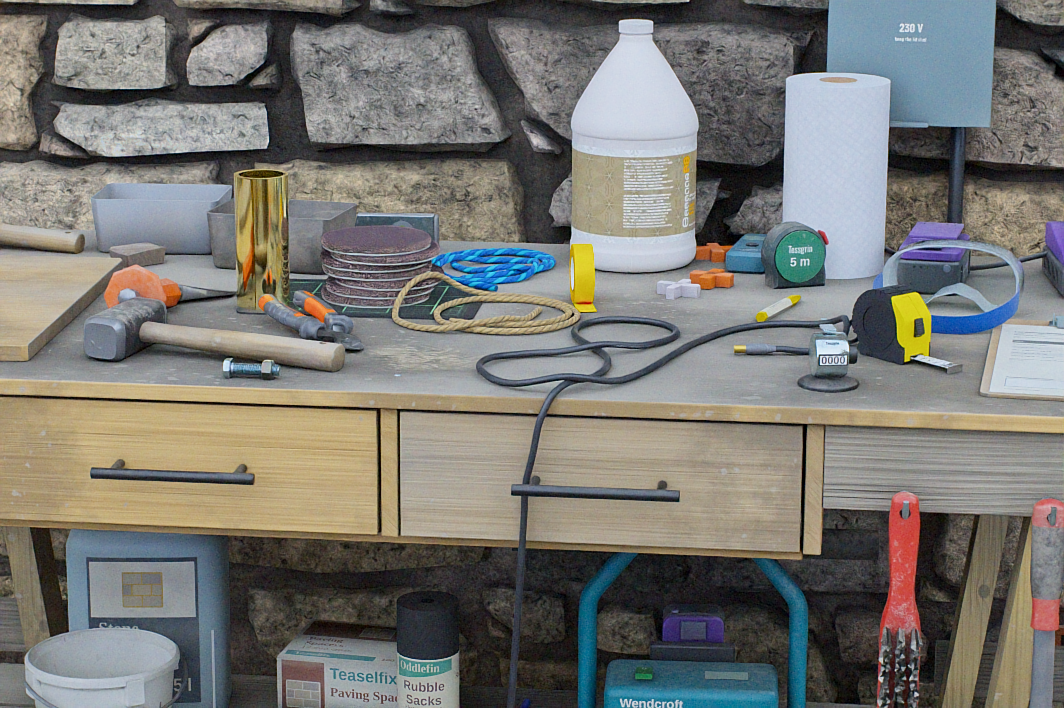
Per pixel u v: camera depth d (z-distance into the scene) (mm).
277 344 2832
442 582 3694
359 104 3534
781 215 3502
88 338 2852
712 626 3236
